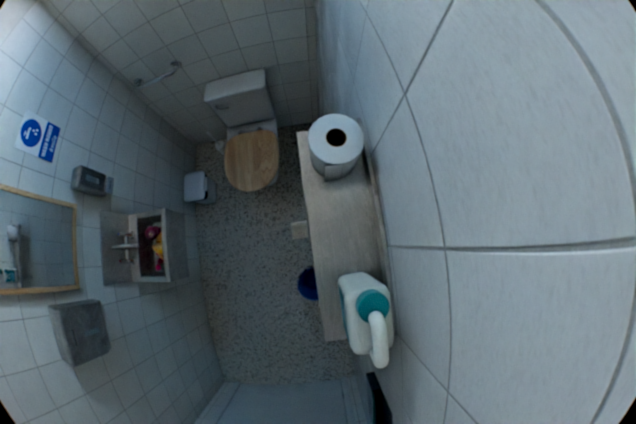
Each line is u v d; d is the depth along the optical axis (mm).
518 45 68
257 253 1782
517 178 103
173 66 929
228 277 1747
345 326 340
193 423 884
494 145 120
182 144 1704
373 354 248
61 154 500
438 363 213
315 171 488
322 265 453
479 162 140
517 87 83
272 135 1471
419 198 262
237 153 1449
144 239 1014
